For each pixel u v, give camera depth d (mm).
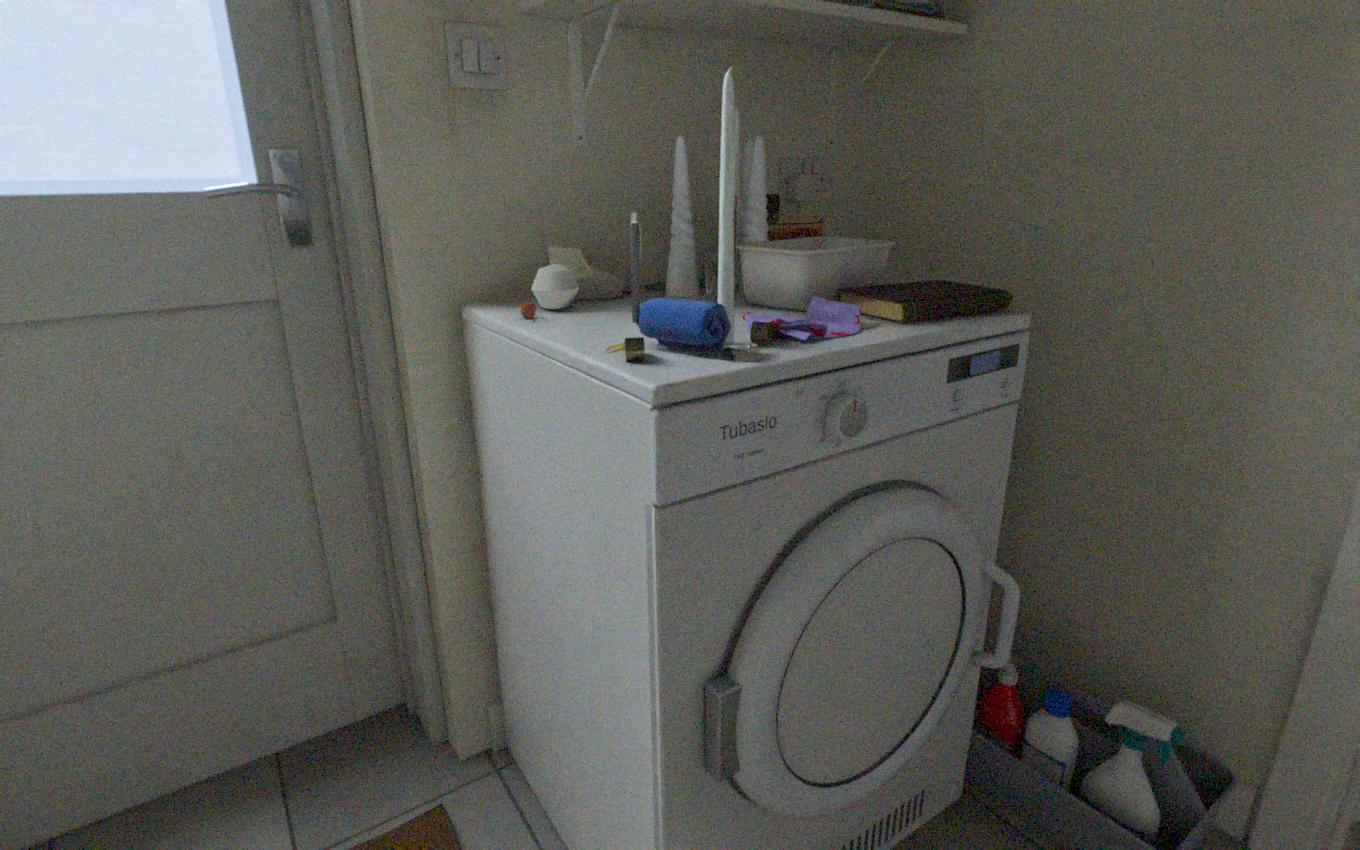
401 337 1100
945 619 969
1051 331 1278
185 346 1122
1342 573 985
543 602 1019
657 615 732
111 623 1161
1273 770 1098
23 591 1087
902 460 892
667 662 754
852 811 1037
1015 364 970
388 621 1410
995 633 1493
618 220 1236
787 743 845
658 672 754
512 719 1274
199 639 1240
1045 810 1154
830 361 773
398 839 1159
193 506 1184
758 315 865
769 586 796
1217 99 1019
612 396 726
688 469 698
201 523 1197
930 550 910
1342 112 914
